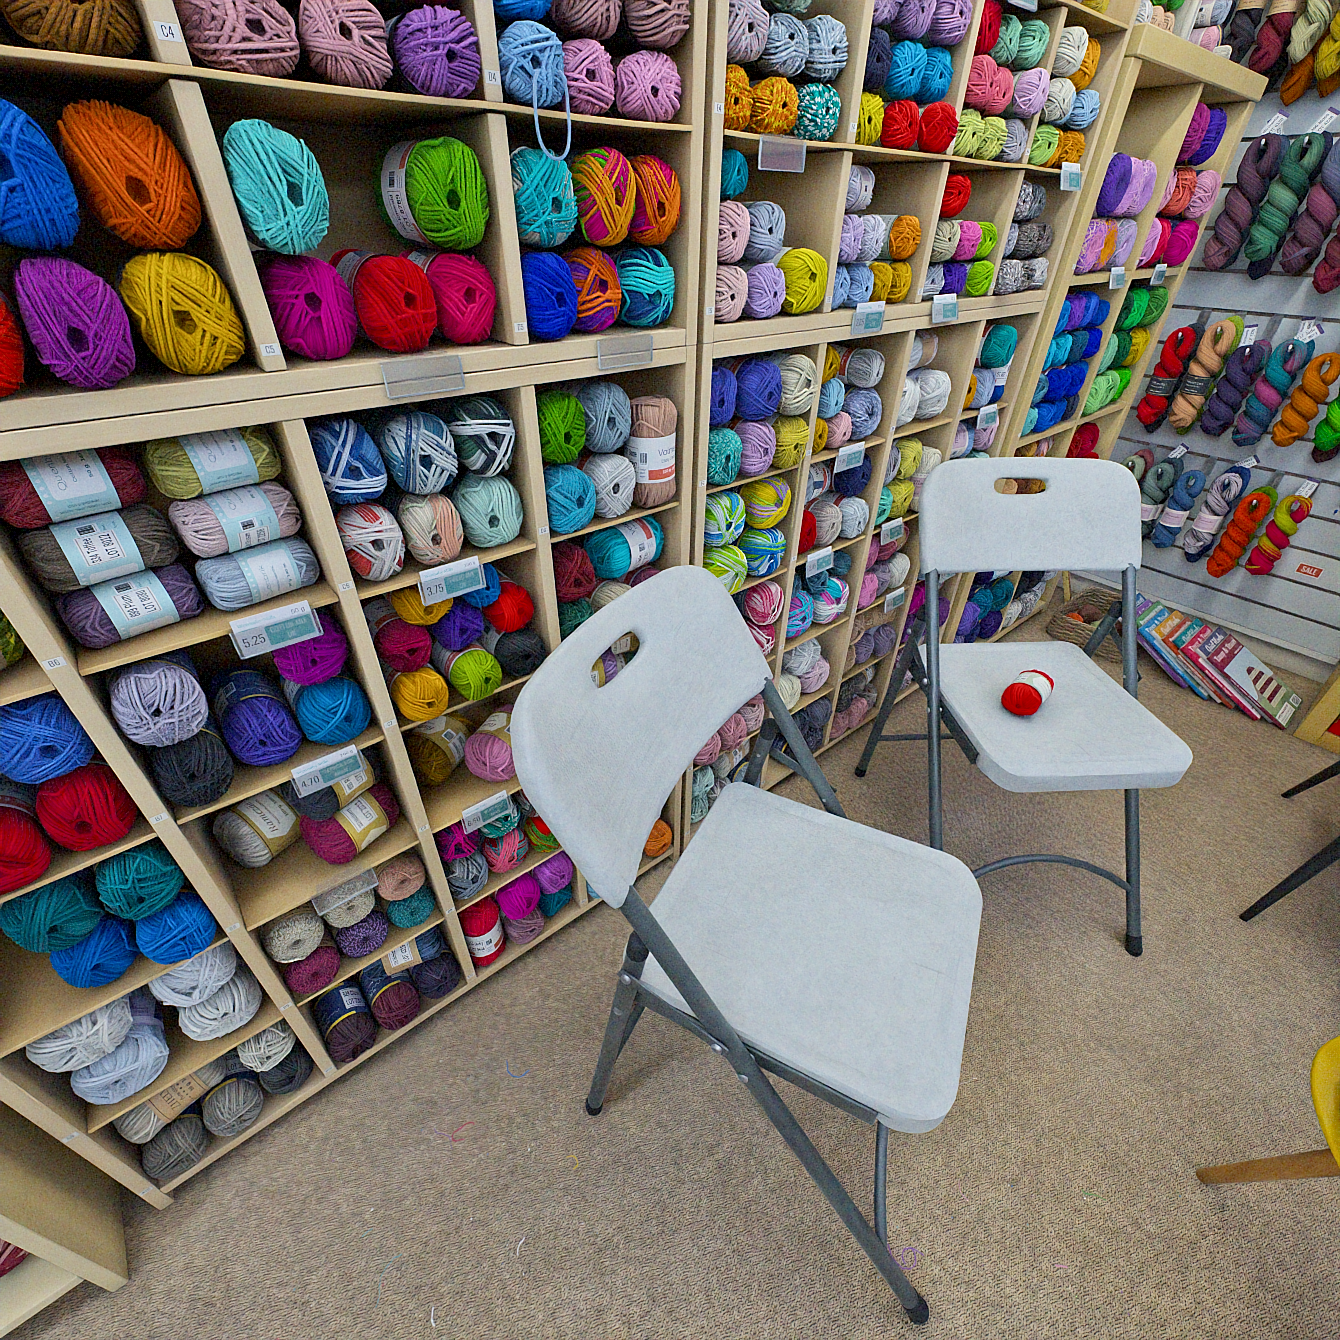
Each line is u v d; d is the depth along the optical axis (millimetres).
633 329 806
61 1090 785
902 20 836
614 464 847
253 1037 917
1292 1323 850
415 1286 867
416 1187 955
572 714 672
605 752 697
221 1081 944
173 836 692
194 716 645
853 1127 1026
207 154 476
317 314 575
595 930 1302
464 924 1102
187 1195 943
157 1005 875
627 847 671
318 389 589
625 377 947
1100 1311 857
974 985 1219
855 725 1731
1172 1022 1168
